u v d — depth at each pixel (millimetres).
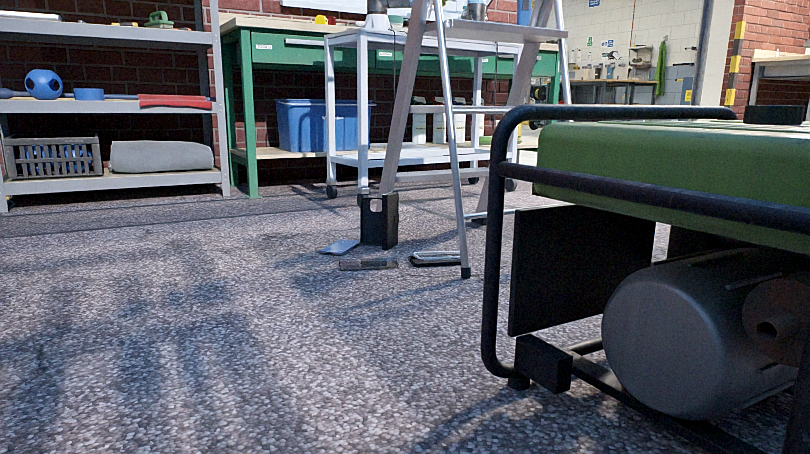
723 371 608
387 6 2282
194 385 862
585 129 673
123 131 2620
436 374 907
